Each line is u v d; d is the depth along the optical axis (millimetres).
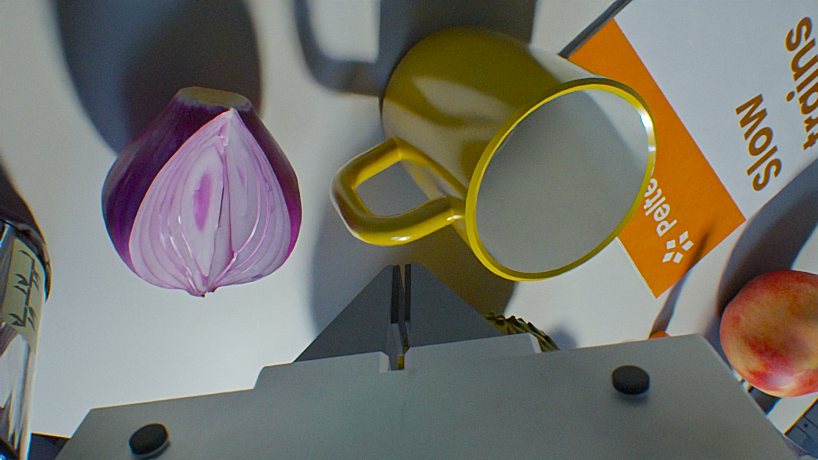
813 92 393
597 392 102
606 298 419
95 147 241
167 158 201
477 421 100
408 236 220
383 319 153
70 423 298
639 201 242
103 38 224
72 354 281
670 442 90
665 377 103
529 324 320
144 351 295
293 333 326
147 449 103
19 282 212
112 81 232
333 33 257
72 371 285
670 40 325
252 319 311
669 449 89
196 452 102
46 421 292
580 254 248
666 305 452
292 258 303
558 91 200
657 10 312
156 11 227
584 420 96
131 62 232
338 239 308
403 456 95
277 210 222
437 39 262
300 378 128
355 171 257
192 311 295
